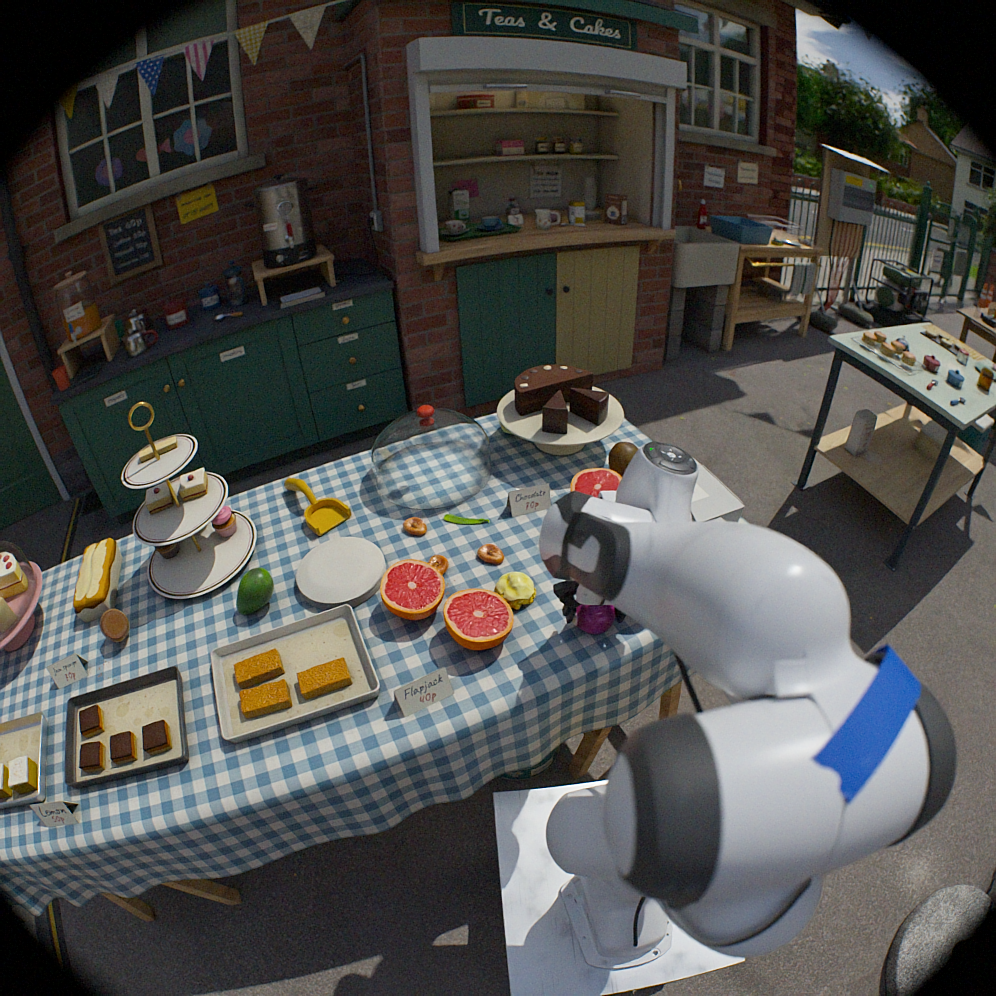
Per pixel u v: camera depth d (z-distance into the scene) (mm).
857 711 222
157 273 2141
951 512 2187
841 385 3164
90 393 1844
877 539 2072
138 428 837
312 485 1235
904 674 240
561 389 1250
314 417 2482
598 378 3057
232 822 687
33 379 2050
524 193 2737
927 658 1589
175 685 825
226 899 1075
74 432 1893
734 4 2178
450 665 870
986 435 2351
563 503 600
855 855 203
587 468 1243
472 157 2418
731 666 277
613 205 2480
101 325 1879
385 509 1161
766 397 2989
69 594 988
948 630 1665
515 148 2404
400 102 1692
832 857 201
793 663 258
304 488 1141
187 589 976
